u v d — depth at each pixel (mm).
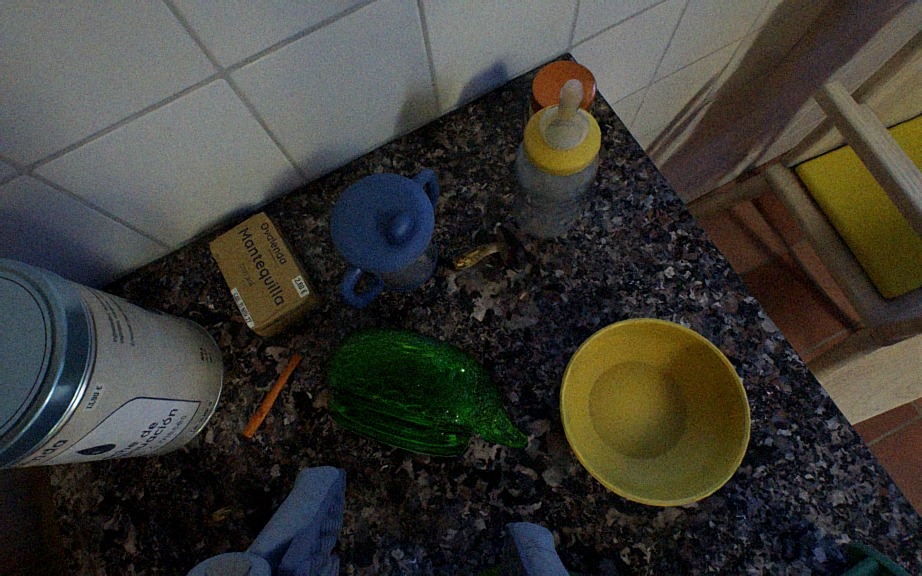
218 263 414
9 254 375
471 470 380
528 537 130
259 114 369
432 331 414
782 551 343
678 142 876
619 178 435
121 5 260
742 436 322
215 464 402
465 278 424
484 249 406
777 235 1308
